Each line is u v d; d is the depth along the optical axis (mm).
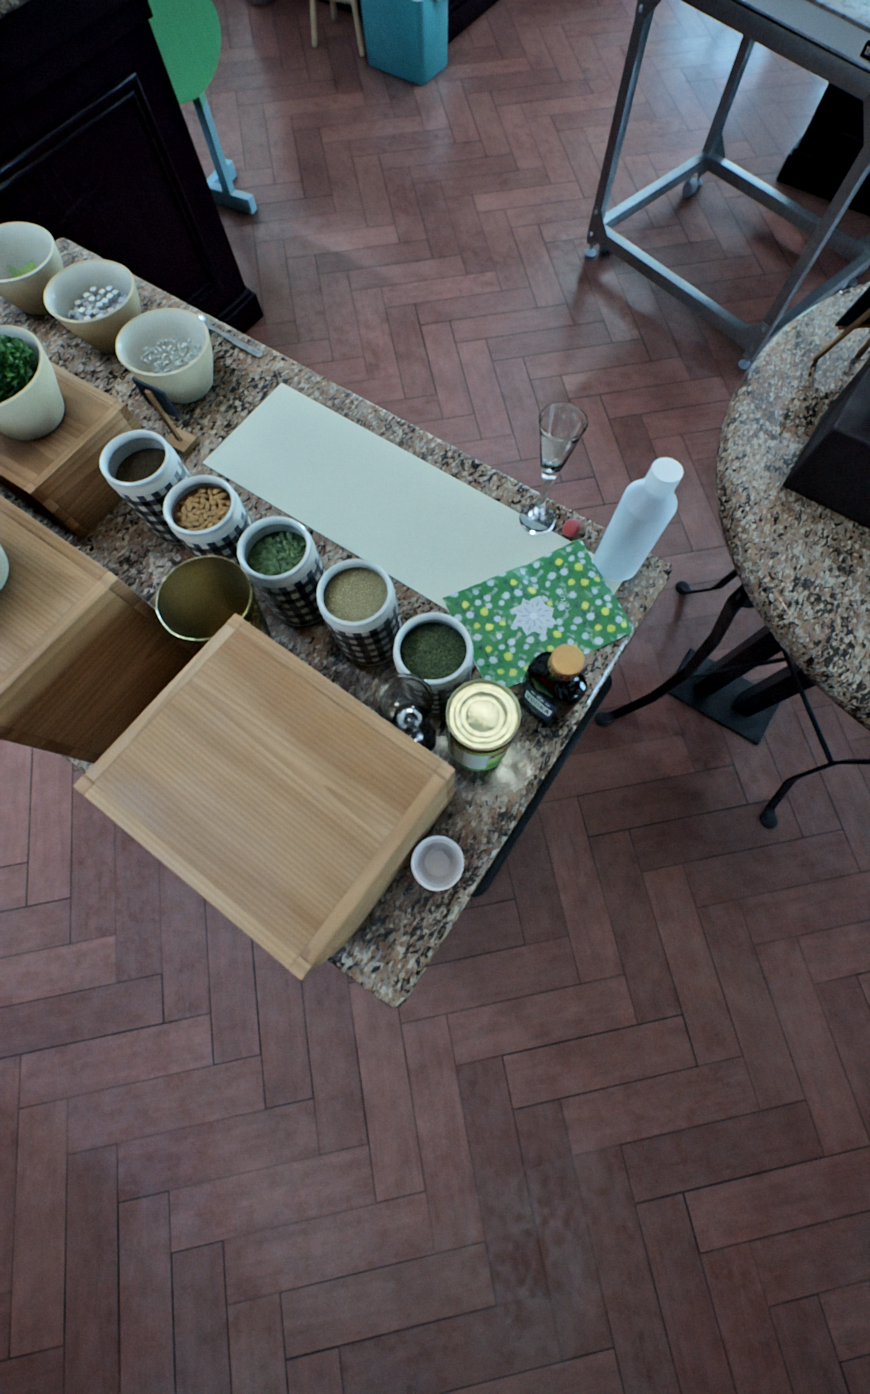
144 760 394
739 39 2552
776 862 1417
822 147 2105
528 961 1345
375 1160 1221
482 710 474
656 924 1371
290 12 2625
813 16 1255
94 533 651
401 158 2289
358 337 1980
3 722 415
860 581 652
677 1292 1150
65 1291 1151
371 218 2176
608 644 606
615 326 1995
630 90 1638
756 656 1273
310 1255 1169
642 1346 1123
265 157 2292
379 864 371
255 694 409
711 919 1375
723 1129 1238
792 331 776
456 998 1320
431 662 503
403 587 628
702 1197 1200
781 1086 1264
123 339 669
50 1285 1154
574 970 1339
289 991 1325
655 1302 1145
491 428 1852
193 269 1716
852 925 1370
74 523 627
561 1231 1182
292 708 406
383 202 2205
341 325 1998
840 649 625
